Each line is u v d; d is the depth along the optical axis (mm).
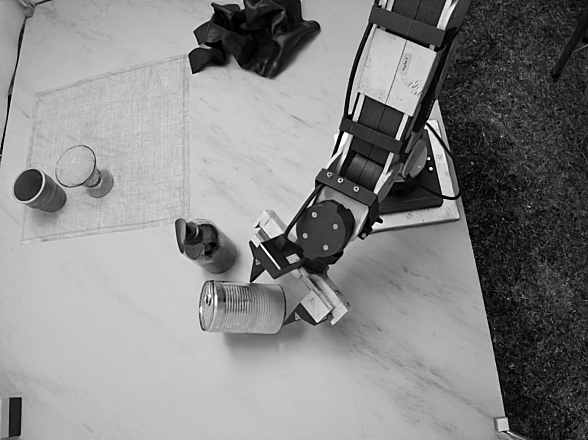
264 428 701
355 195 520
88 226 856
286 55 876
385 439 672
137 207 853
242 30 941
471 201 1643
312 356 726
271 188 827
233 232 811
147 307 790
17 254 862
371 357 713
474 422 660
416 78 458
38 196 796
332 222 517
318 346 729
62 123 944
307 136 850
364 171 550
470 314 711
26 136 951
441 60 498
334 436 683
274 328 660
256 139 863
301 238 537
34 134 948
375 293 743
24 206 893
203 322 655
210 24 868
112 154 899
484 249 1583
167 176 865
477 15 1892
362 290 747
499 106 1744
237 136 871
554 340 1454
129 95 940
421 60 446
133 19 1011
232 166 852
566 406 1384
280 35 857
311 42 917
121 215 853
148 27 995
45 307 818
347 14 927
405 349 709
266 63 910
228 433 706
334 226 517
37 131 949
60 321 805
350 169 557
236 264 792
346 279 757
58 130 940
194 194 846
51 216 876
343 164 565
